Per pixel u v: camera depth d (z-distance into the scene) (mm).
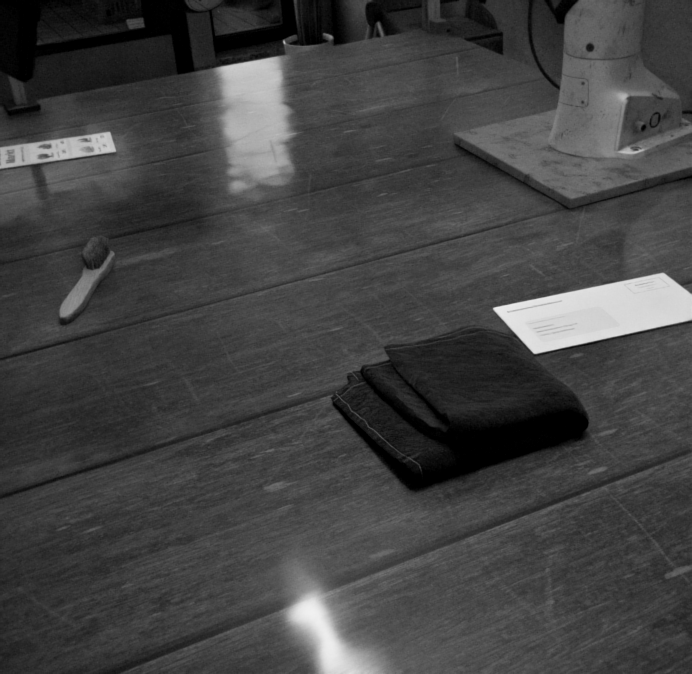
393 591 826
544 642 772
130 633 804
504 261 1312
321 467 969
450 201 1484
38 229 1482
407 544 871
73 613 826
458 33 3298
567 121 1557
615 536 866
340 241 1391
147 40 4396
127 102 1973
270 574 850
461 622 793
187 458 993
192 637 797
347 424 1026
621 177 1479
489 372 1033
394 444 966
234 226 1453
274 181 1589
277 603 822
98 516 927
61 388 1114
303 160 1659
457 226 1410
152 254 1390
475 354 1063
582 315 1177
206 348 1169
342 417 1037
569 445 976
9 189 1621
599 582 822
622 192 1463
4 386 1124
